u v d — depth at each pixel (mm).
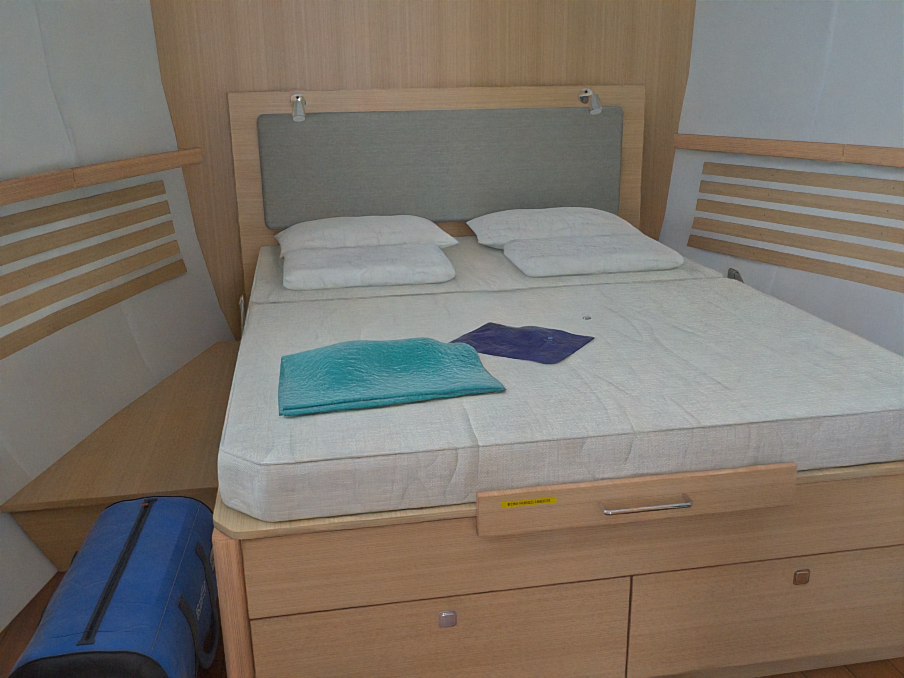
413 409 1607
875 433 1600
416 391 1649
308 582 1478
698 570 1616
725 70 3387
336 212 3275
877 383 1710
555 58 3435
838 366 1811
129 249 2928
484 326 2099
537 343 1965
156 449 2385
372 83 3342
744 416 1571
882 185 2847
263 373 1829
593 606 1599
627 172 3466
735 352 1905
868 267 2898
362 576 1493
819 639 1718
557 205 3418
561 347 1927
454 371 1738
